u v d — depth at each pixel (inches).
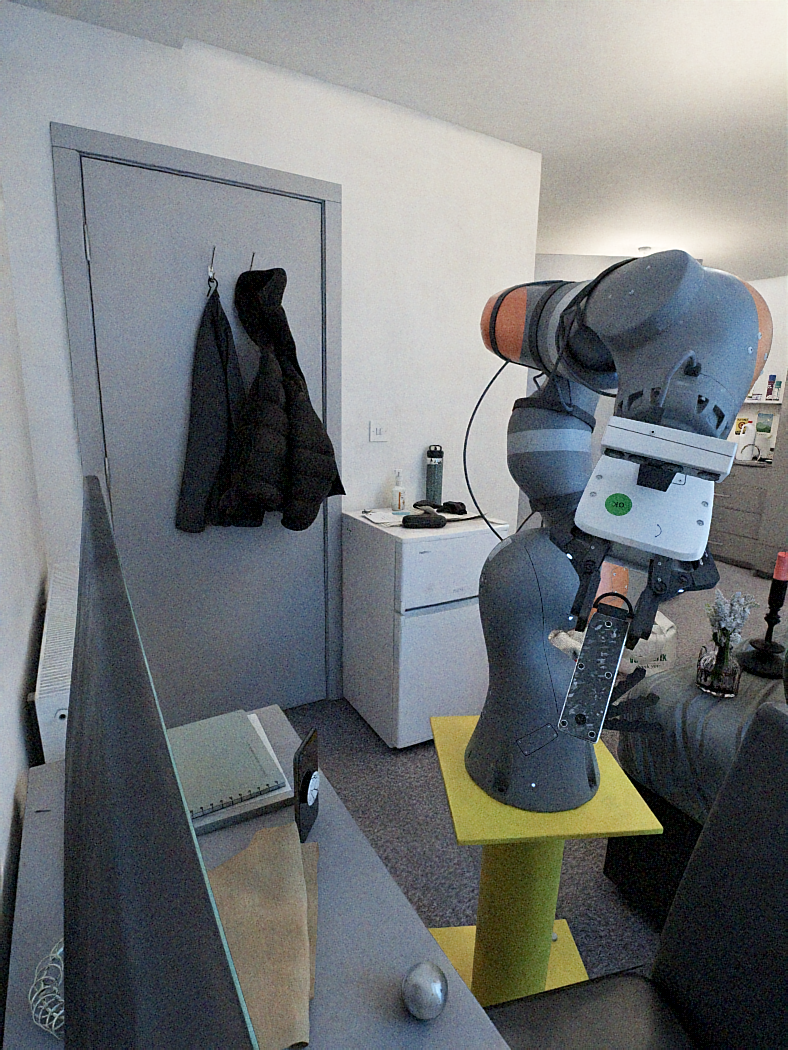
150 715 4.22
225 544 78.89
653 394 17.93
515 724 34.60
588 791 34.92
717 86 69.97
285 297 75.78
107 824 3.80
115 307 65.55
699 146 87.11
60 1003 18.23
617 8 56.50
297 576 85.90
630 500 16.90
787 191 103.40
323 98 72.45
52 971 19.77
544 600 32.01
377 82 72.25
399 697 76.24
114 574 7.46
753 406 182.53
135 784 3.43
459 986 19.82
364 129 76.19
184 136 65.20
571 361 25.36
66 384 64.59
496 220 90.66
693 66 65.97
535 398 33.16
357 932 21.87
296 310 76.96
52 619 45.52
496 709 35.80
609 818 33.51
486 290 92.61
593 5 56.24
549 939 39.92
